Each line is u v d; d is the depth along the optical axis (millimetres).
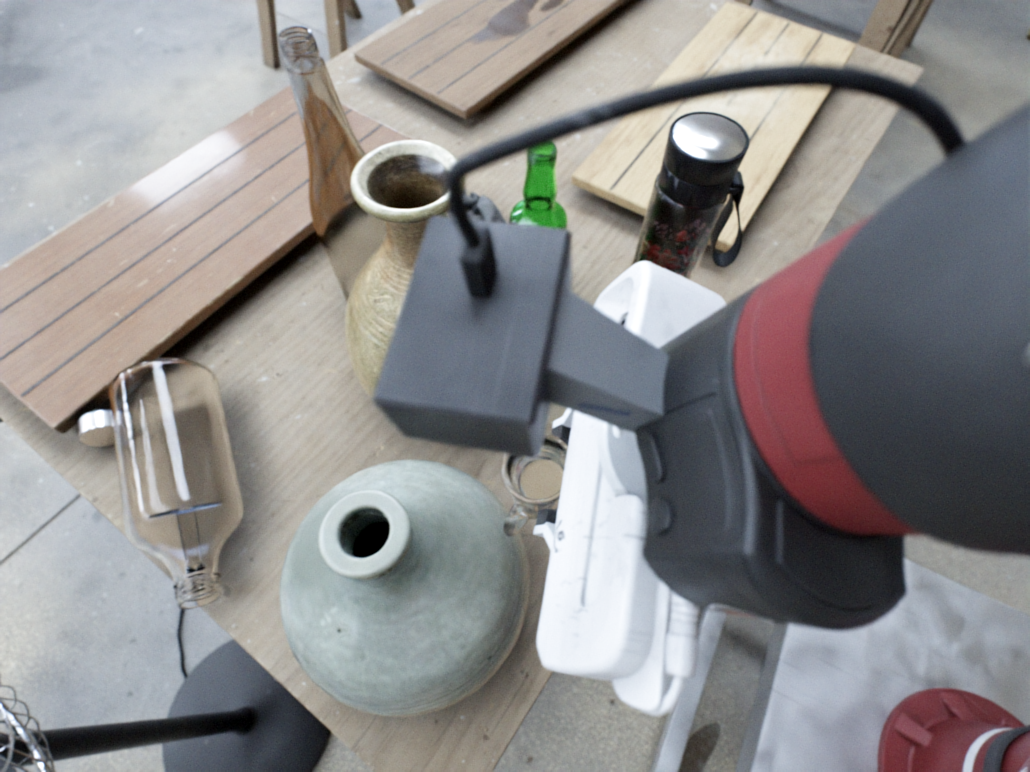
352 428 587
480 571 351
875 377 107
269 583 507
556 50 902
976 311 91
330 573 331
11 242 1665
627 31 985
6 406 588
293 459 568
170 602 1179
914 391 101
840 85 104
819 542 145
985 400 92
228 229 672
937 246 99
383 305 442
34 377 563
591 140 833
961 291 93
